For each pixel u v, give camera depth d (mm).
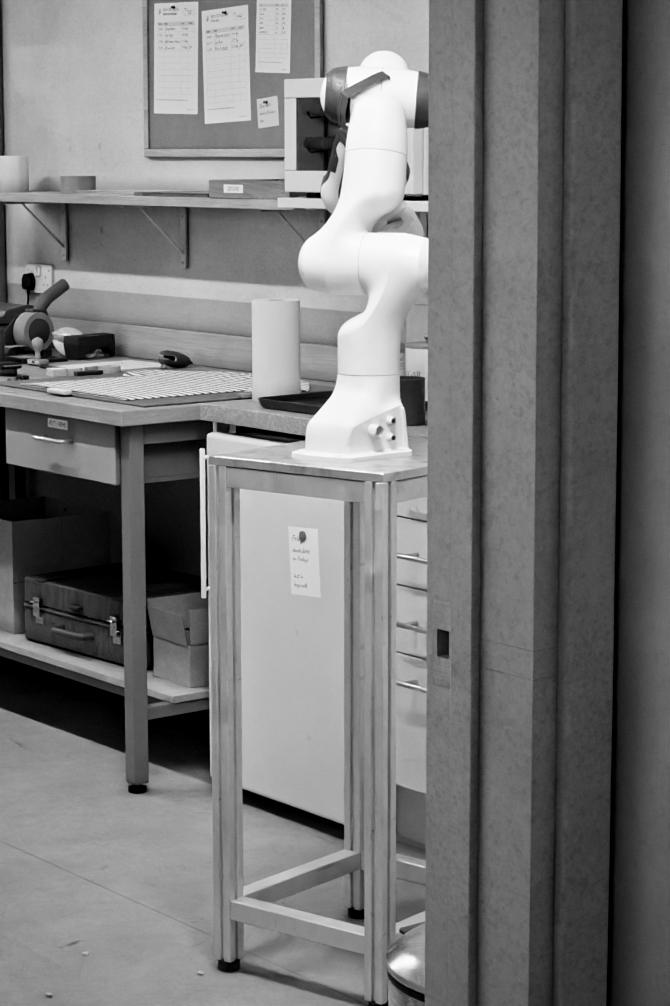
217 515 4216
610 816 2394
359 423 4134
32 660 6108
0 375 6184
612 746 2383
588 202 2249
